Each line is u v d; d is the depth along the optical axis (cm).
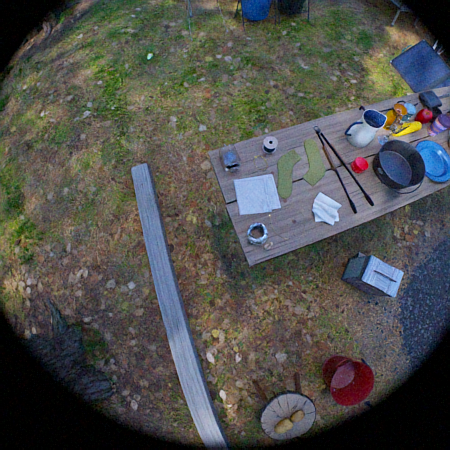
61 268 161.4
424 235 164.0
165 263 153.8
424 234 164.1
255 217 93.1
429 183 96.6
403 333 140.9
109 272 160.3
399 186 87.5
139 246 166.4
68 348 129.8
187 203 177.4
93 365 138.0
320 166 99.9
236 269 159.8
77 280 158.2
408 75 215.6
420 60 206.6
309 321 147.0
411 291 150.2
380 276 127.5
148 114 207.2
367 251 161.8
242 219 93.0
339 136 105.5
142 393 132.4
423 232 164.6
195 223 171.4
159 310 151.4
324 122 108.3
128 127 203.2
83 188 183.3
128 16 264.8
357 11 262.8
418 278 153.4
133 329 146.9
